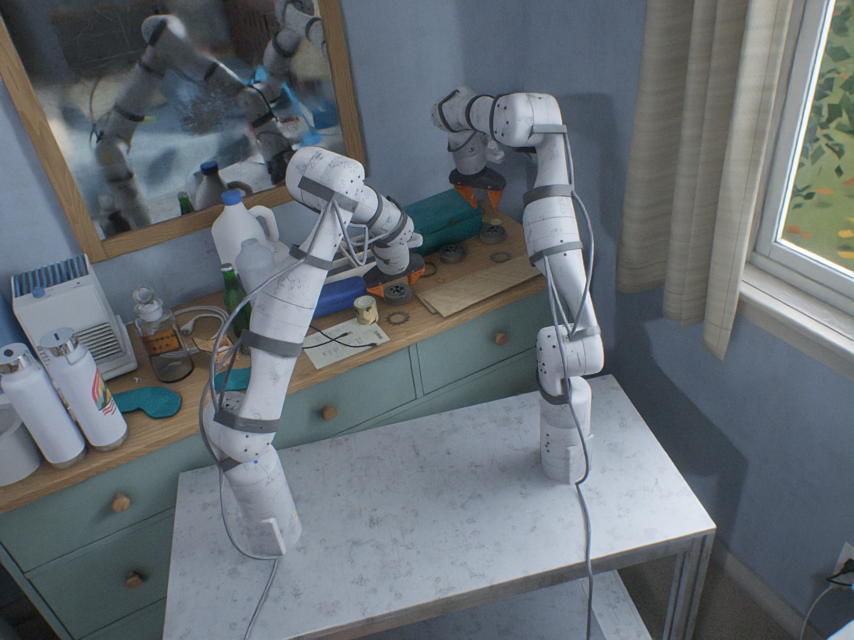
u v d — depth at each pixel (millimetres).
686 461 1946
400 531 1288
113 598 1565
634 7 1515
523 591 1217
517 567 1203
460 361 1725
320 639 1168
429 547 1254
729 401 1700
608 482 1329
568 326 1164
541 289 1711
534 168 2093
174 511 1524
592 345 1166
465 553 1236
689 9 1260
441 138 1941
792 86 1328
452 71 1857
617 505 1285
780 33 1095
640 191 1472
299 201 1100
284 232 1852
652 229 1535
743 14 1146
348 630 1171
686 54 1311
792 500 1632
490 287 1689
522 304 1731
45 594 1471
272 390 1100
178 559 1290
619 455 1380
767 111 1160
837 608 1630
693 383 1796
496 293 1671
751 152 1203
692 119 1276
